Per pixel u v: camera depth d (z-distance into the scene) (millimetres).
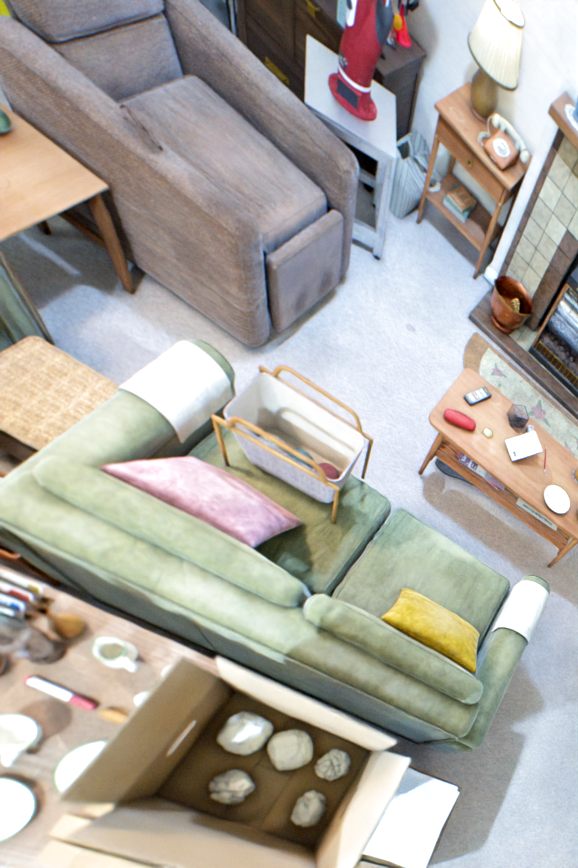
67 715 1002
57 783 962
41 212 1389
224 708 1151
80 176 1464
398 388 2425
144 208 1572
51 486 1002
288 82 2265
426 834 1558
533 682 2530
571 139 2098
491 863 2190
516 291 2804
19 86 1370
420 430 2449
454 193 2636
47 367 1390
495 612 2002
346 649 1299
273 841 1075
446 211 2633
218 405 1495
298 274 1915
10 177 1364
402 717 1451
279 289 1871
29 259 1674
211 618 1155
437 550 1893
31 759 960
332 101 1954
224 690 1058
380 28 1807
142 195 1534
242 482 1447
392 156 2077
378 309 2454
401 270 2588
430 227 2771
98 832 738
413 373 2496
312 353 2201
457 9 2193
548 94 2337
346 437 1564
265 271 1827
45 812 956
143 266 1791
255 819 1146
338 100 1964
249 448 1434
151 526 1073
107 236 1625
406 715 1407
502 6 2084
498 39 2066
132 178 1496
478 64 2128
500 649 1792
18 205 1361
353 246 2445
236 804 1131
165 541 1088
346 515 1713
